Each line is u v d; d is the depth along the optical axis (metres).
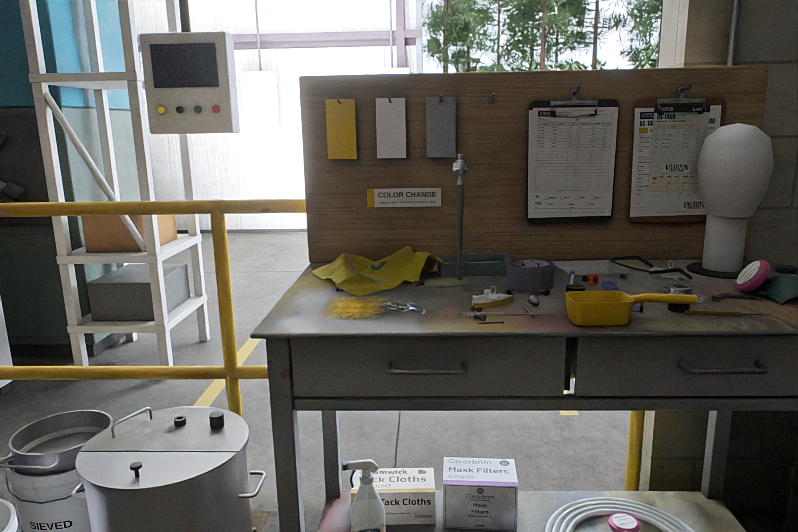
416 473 1.732
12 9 3.048
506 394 1.157
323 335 1.114
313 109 1.591
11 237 3.318
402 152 1.586
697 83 1.542
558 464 2.310
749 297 1.287
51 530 1.690
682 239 1.634
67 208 1.754
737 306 1.226
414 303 1.289
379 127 1.574
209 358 3.446
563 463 2.316
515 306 1.254
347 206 1.646
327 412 1.732
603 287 1.341
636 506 1.702
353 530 1.486
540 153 1.581
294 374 1.164
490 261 1.589
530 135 1.573
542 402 1.161
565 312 1.208
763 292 1.261
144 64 2.776
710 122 1.550
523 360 1.140
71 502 1.686
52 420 1.868
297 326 1.154
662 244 1.639
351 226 1.658
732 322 1.130
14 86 3.134
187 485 1.322
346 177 1.628
